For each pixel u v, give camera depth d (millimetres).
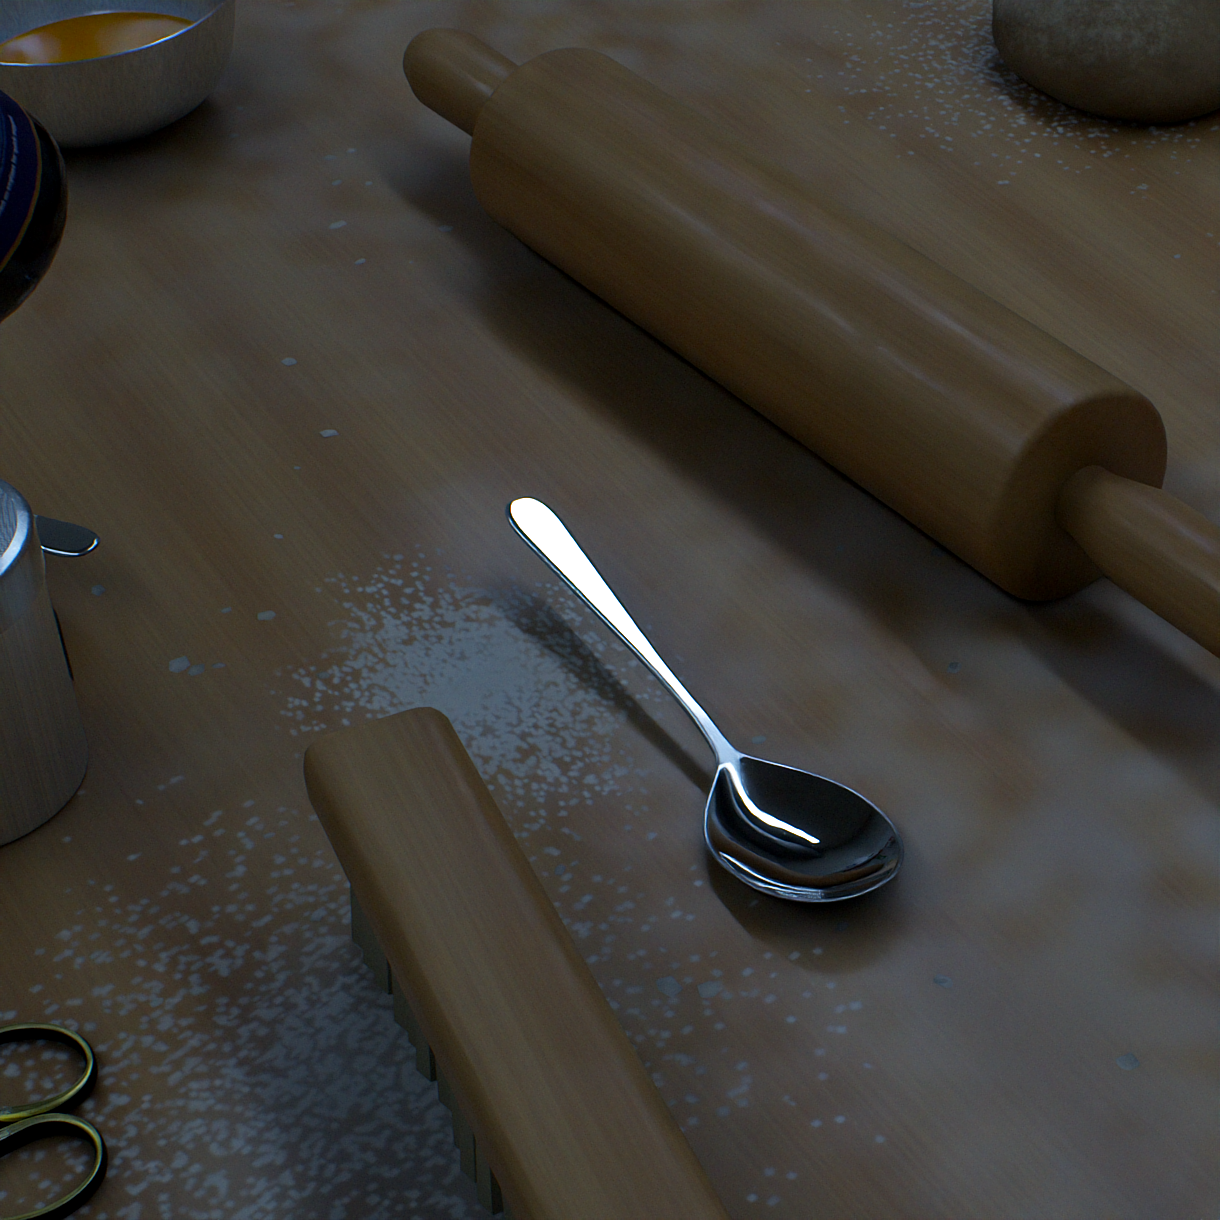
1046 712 871
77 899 802
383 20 1211
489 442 974
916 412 890
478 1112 659
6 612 782
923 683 881
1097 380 881
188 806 833
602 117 1003
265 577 916
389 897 707
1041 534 889
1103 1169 735
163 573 917
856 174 1115
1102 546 868
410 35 1201
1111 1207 725
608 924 799
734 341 944
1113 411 883
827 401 916
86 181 1106
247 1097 747
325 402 992
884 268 926
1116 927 802
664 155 982
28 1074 751
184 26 1161
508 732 860
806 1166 734
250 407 989
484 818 728
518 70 1031
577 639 893
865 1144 740
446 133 1137
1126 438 894
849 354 909
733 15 1217
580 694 873
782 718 867
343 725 861
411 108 1152
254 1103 746
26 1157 729
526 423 983
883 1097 752
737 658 888
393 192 1101
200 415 985
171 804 833
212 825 827
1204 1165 736
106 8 1169
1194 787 847
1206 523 860
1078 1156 738
